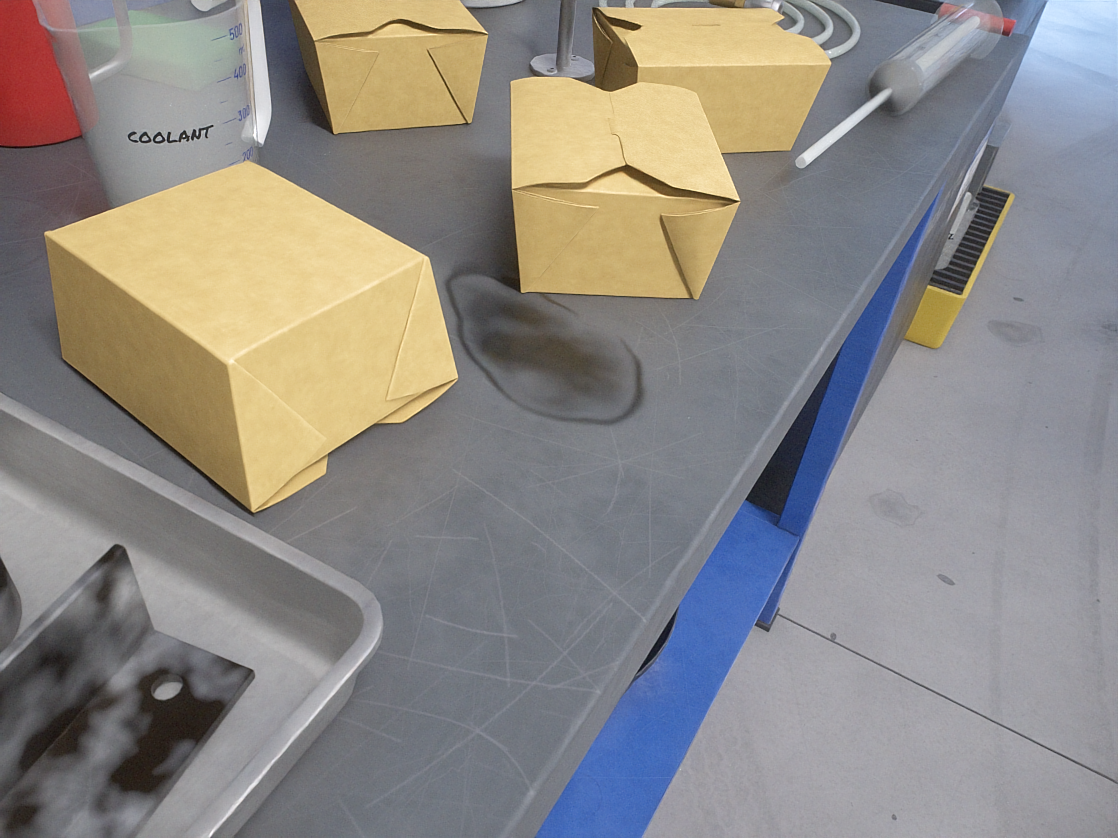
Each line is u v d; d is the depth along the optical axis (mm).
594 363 424
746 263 505
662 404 406
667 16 611
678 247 445
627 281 462
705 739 1273
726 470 376
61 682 252
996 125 2204
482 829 256
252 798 242
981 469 1753
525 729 281
